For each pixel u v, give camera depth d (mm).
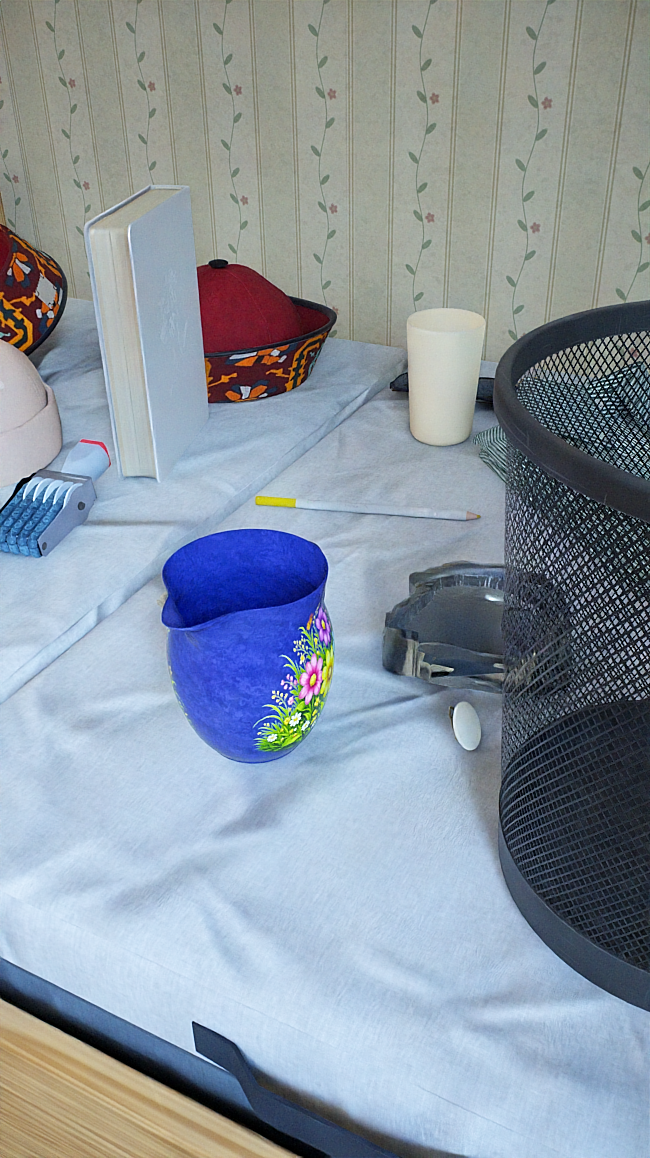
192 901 511
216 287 1065
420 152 1171
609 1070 430
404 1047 442
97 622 755
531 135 1105
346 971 474
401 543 818
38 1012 567
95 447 884
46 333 1099
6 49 1363
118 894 516
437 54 1109
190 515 869
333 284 1308
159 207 853
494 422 1024
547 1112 416
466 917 501
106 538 833
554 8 1034
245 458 965
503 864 515
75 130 1376
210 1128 476
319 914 503
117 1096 490
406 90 1143
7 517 821
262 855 536
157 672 678
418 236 1222
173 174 1338
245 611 516
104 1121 500
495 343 1244
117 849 542
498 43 1075
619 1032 448
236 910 506
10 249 1100
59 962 521
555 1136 411
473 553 802
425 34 1104
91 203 1423
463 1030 449
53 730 629
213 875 525
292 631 539
